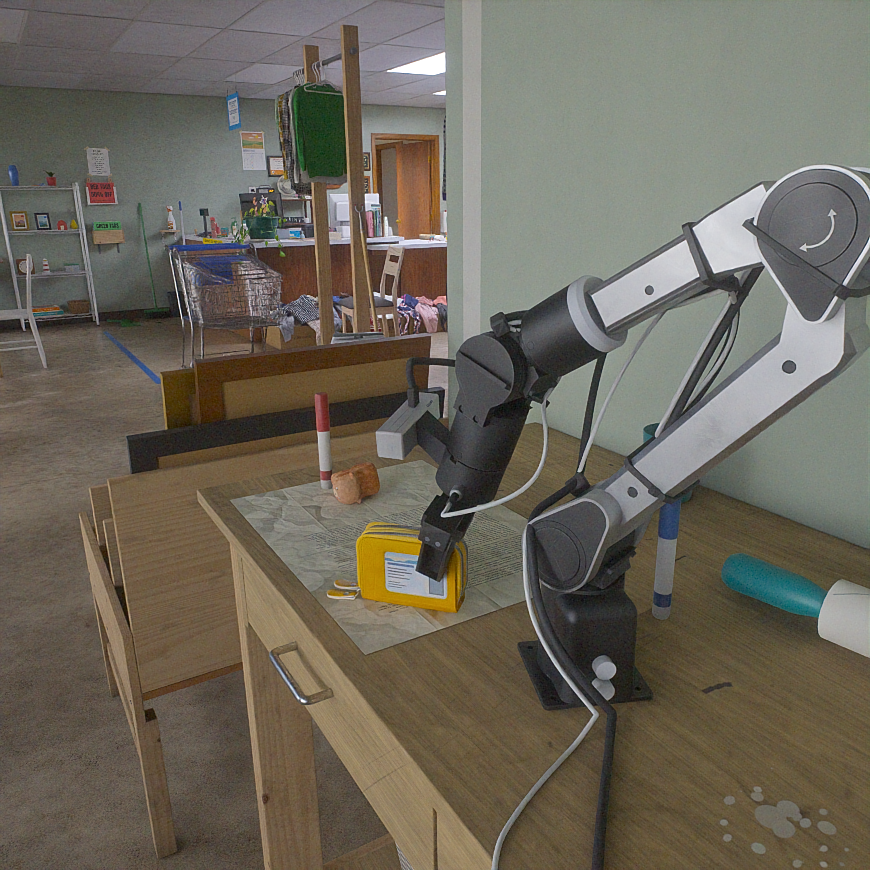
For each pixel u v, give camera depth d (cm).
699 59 92.2
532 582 55.8
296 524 92.2
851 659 64.0
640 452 52.6
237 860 152.5
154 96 826.6
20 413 482.4
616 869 44.4
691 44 92.8
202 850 155.0
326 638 68.4
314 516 94.5
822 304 40.6
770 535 87.5
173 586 138.5
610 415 116.6
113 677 202.0
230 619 146.3
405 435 62.8
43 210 800.4
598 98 107.6
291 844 120.6
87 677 212.2
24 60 628.1
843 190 38.6
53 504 335.1
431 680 62.2
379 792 69.1
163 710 197.9
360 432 152.9
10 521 317.8
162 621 139.2
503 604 73.4
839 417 84.3
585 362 55.4
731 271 45.1
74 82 745.5
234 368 135.4
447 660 64.8
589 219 113.3
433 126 1005.4
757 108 86.6
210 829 160.1
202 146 864.8
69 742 186.7
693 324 99.8
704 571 79.4
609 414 116.7
